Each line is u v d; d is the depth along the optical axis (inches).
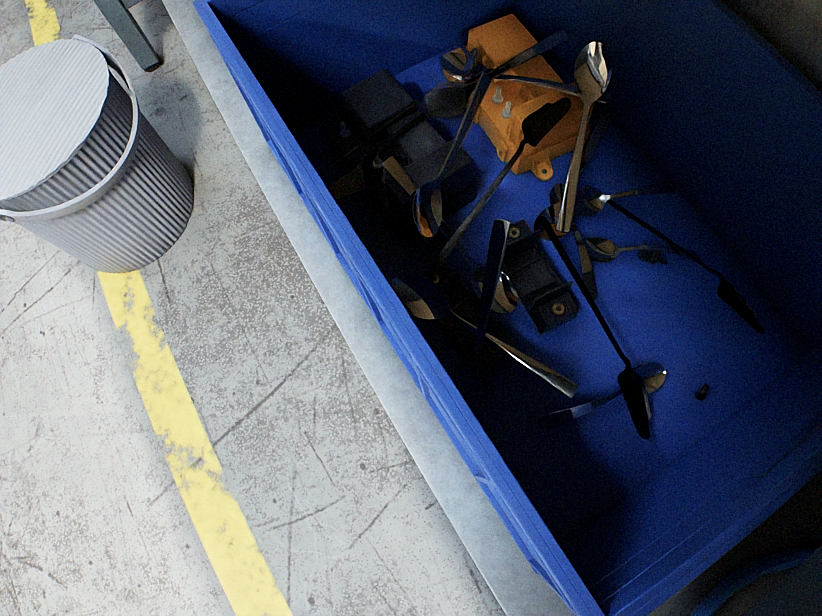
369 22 20.82
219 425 27.71
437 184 19.07
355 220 22.15
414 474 26.28
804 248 16.78
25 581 25.43
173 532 26.01
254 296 30.00
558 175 22.23
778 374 18.86
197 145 33.87
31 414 28.59
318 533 25.63
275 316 29.51
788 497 10.13
